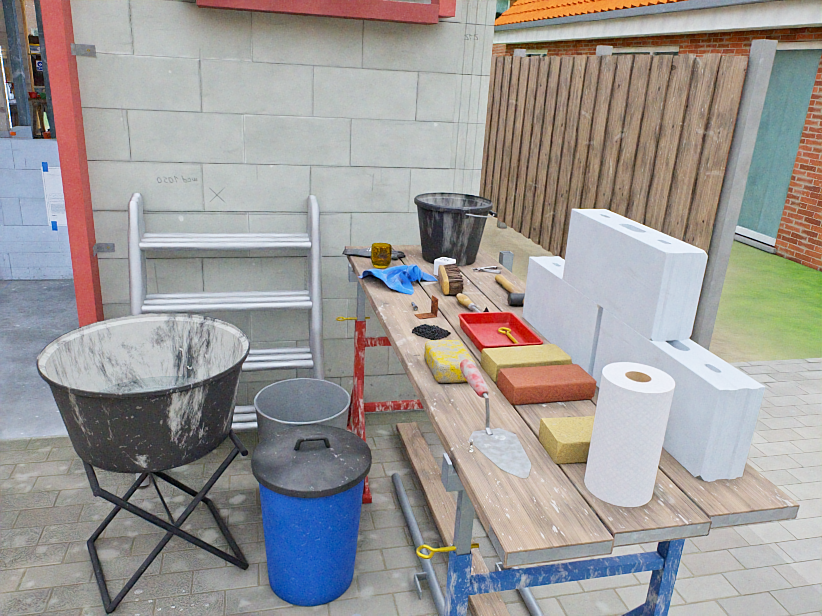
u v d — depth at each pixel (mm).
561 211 5967
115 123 2572
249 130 2694
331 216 2891
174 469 2741
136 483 2312
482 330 1964
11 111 9113
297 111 2712
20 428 2972
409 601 2133
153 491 2596
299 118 2723
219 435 2020
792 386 3850
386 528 2467
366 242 2967
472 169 2969
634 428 1142
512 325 1999
